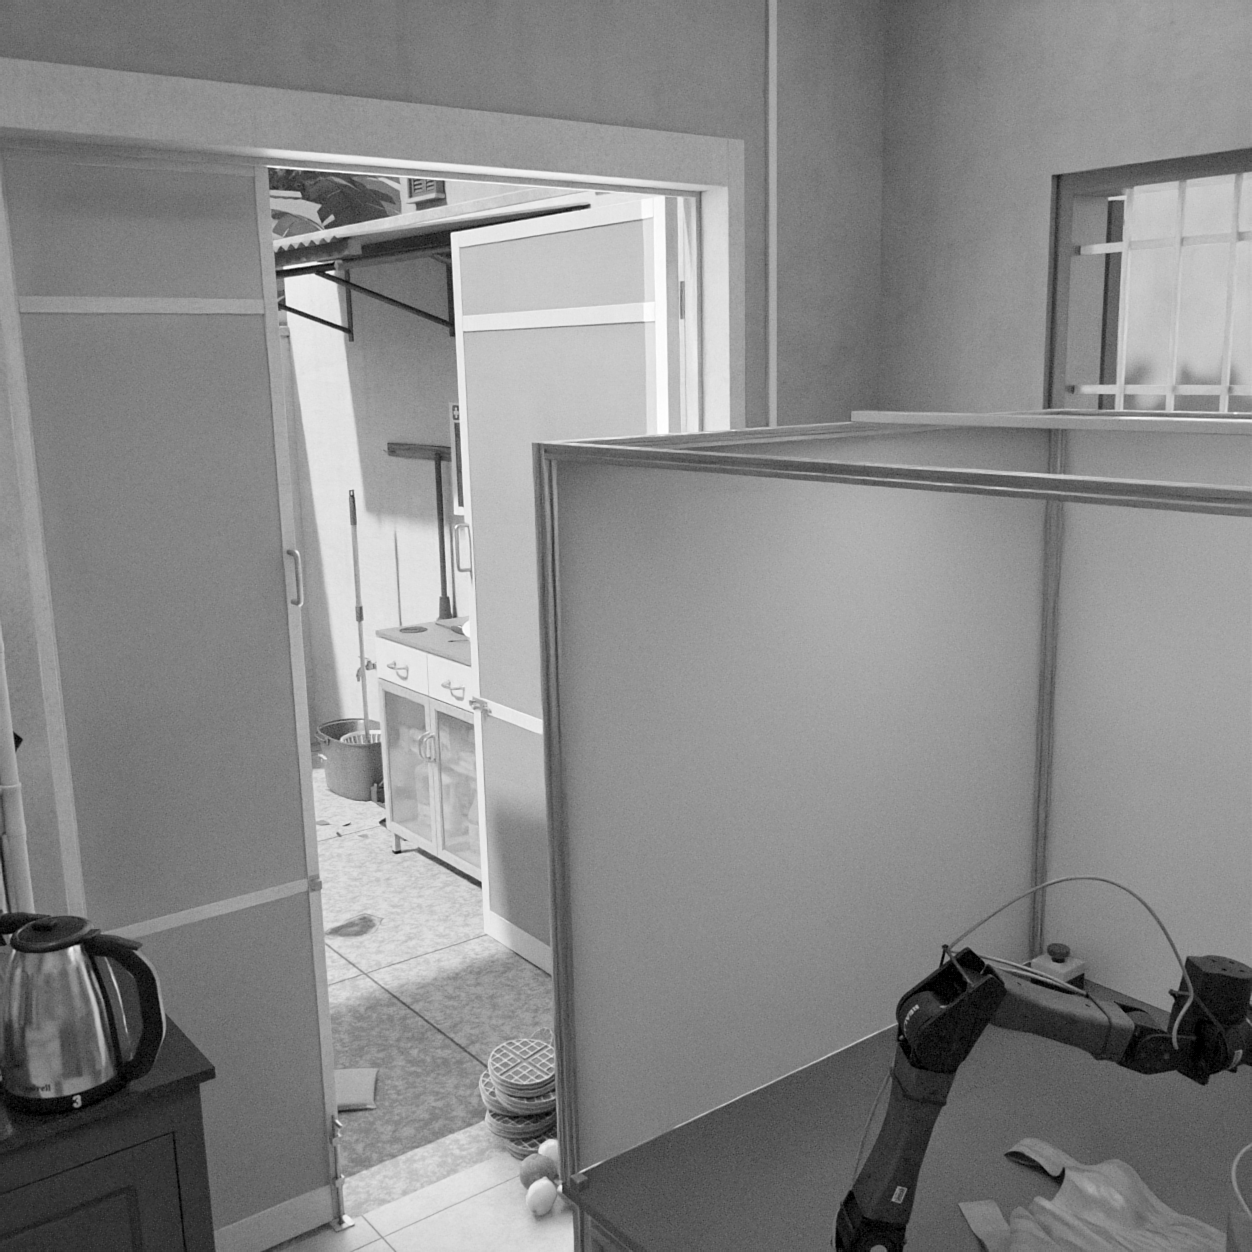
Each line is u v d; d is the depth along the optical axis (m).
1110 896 2.386
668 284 3.195
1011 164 3.069
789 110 3.152
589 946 1.849
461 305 3.972
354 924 4.525
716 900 1.990
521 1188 3.064
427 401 5.364
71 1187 1.865
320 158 2.507
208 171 2.445
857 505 2.052
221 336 2.508
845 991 2.207
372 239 4.436
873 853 2.199
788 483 1.954
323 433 6.172
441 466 5.349
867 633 2.110
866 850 2.187
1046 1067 2.154
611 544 1.770
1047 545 2.362
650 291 3.248
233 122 2.342
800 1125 2.005
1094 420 1.688
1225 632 2.144
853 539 2.058
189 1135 1.962
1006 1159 1.910
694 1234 1.760
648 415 3.323
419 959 4.251
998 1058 2.184
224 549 2.572
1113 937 2.393
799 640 2.017
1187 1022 1.539
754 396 3.217
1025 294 3.088
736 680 1.948
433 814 4.819
